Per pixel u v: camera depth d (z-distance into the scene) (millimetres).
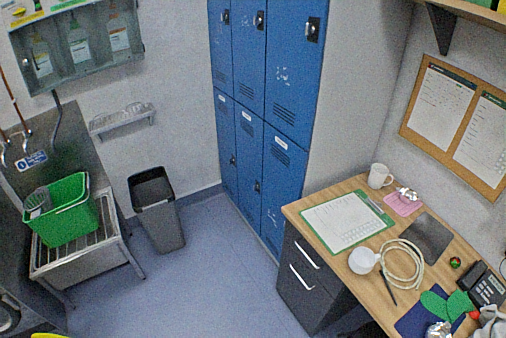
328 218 936
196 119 1563
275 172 1174
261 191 1402
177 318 1411
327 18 567
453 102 716
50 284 1187
